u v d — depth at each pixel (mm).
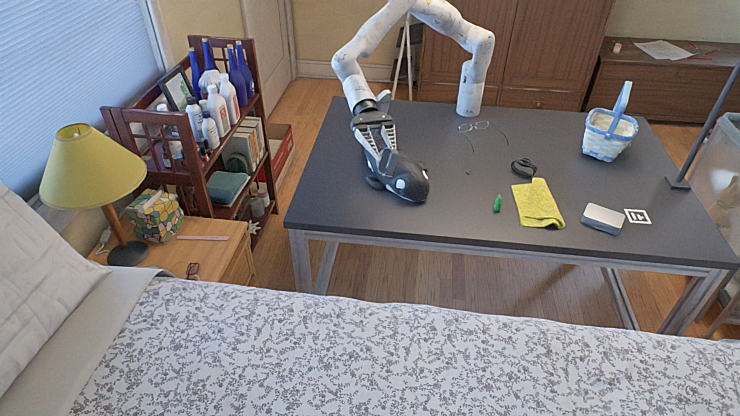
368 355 994
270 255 2338
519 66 3056
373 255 2344
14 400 911
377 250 2371
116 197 1298
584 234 1347
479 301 2125
